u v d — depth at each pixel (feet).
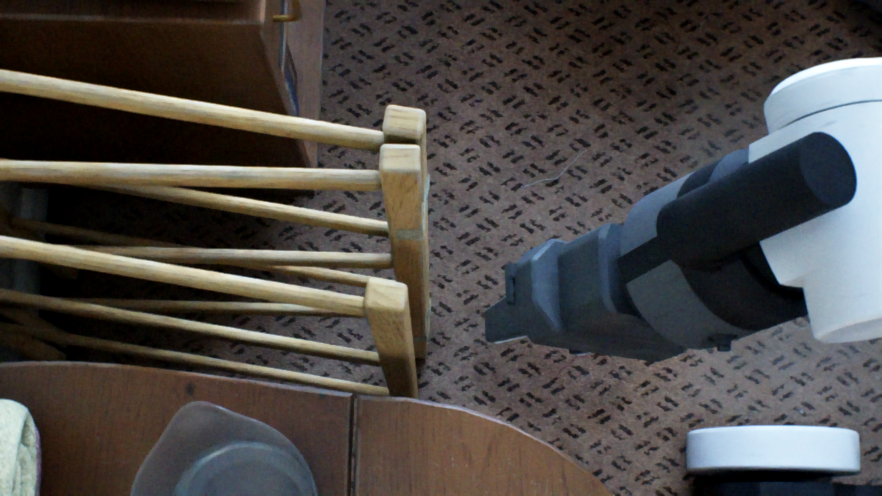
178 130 4.754
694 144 6.086
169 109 3.147
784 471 5.247
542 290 2.537
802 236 2.118
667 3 6.214
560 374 5.891
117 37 3.878
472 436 3.429
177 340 5.926
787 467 5.168
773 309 2.253
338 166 6.072
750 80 6.142
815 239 2.096
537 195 6.044
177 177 3.116
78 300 4.920
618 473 5.809
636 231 2.391
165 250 4.016
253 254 4.012
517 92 6.135
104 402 3.448
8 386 3.457
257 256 4.011
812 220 2.102
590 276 2.483
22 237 5.166
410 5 6.216
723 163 2.293
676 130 6.098
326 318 5.942
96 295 5.965
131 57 4.038
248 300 5.958
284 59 4.434
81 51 3.999
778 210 2.018
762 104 6.120
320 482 3.407
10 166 3.116
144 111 3.191
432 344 5.918
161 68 4.126
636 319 2.472
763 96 6.127
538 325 2.549
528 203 6.037
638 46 6.175
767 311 2.251
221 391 3.452
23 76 3.158
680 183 2.363
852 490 5.200
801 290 2.266
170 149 4.991
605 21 6.198
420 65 6.161
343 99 6.132
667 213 2.200
